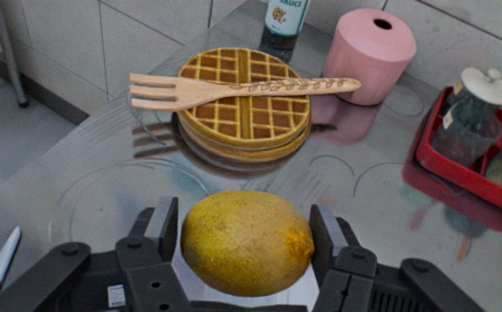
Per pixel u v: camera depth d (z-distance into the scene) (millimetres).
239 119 503
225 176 493
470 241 496
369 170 539
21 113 1436
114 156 483
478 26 602
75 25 1096
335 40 590
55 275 114
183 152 504
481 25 598
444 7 610
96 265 129
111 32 1038
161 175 478
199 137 503
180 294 103
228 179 491
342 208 493
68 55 1201
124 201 449
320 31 720
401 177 541
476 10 590
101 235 420
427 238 488
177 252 423
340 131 574
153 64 1032
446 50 648
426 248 479
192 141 517
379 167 545
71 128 1433
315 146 548
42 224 416
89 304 127
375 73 565
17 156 1325
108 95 1222
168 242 154
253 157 501
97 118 514
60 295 112
